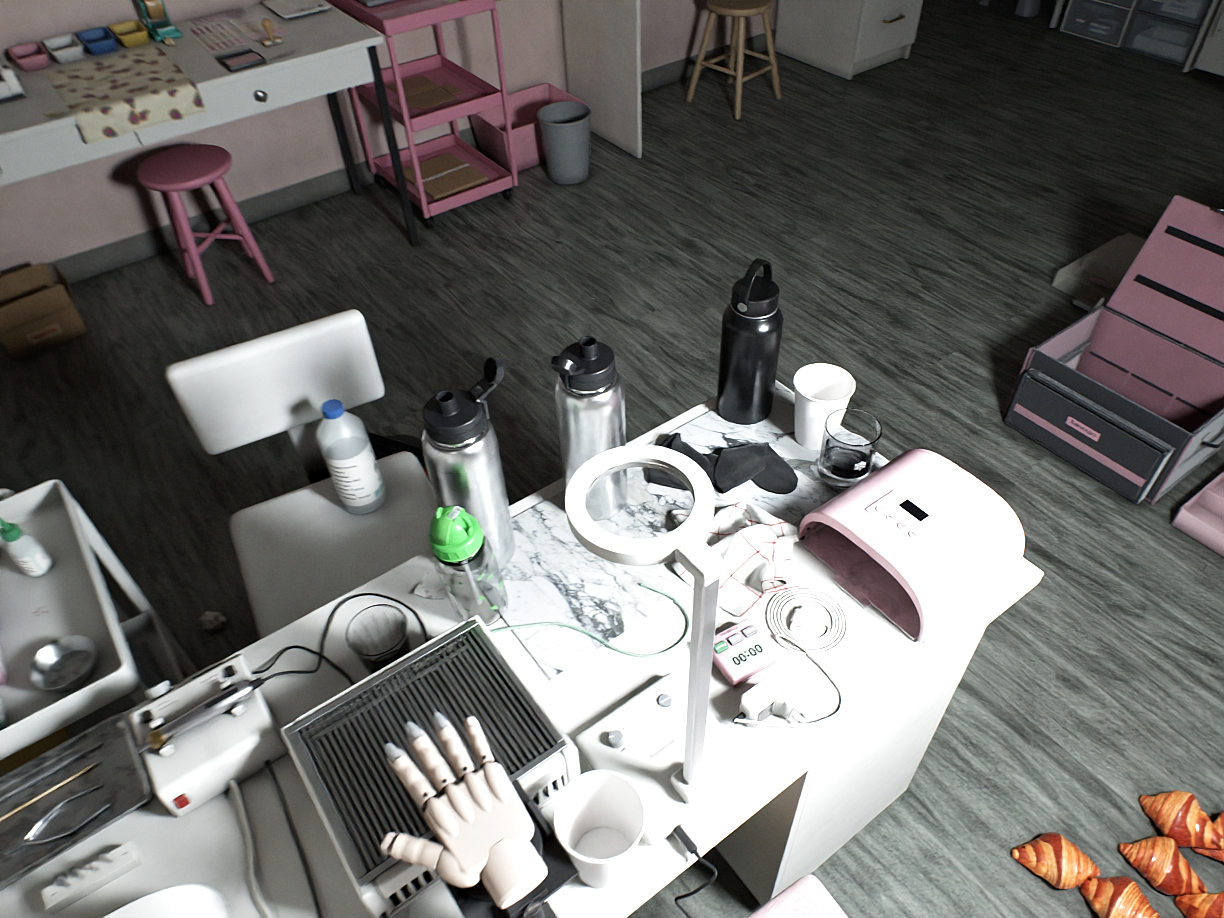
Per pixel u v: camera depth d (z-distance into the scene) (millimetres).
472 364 2723
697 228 3270
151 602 2099
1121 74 4158
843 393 1291
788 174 3552
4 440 2544
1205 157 3529
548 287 3019
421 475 1686
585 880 874
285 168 3380
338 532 1580
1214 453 2330
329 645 1100
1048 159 3565
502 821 782
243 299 3034
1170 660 1887
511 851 762
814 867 1536
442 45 3407
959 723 1799
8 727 1011
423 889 873
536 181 3587
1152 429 2105
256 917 871
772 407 1391
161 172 2772
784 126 3879
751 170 3589
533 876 747
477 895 781
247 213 3391
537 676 1057
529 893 777
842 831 1499
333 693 1050
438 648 990
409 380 2677
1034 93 4037
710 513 686
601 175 3605
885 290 2933
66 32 2724
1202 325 2236
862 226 3237
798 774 968
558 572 1167
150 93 2433
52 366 2794
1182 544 2113
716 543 1140
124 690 1084
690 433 1354
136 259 3240
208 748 938
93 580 1164
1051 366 2261
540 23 3678
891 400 2530
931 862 1604
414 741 843
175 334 2897
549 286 3024
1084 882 1550
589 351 1053
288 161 3371
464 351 2773
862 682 1036
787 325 2811
